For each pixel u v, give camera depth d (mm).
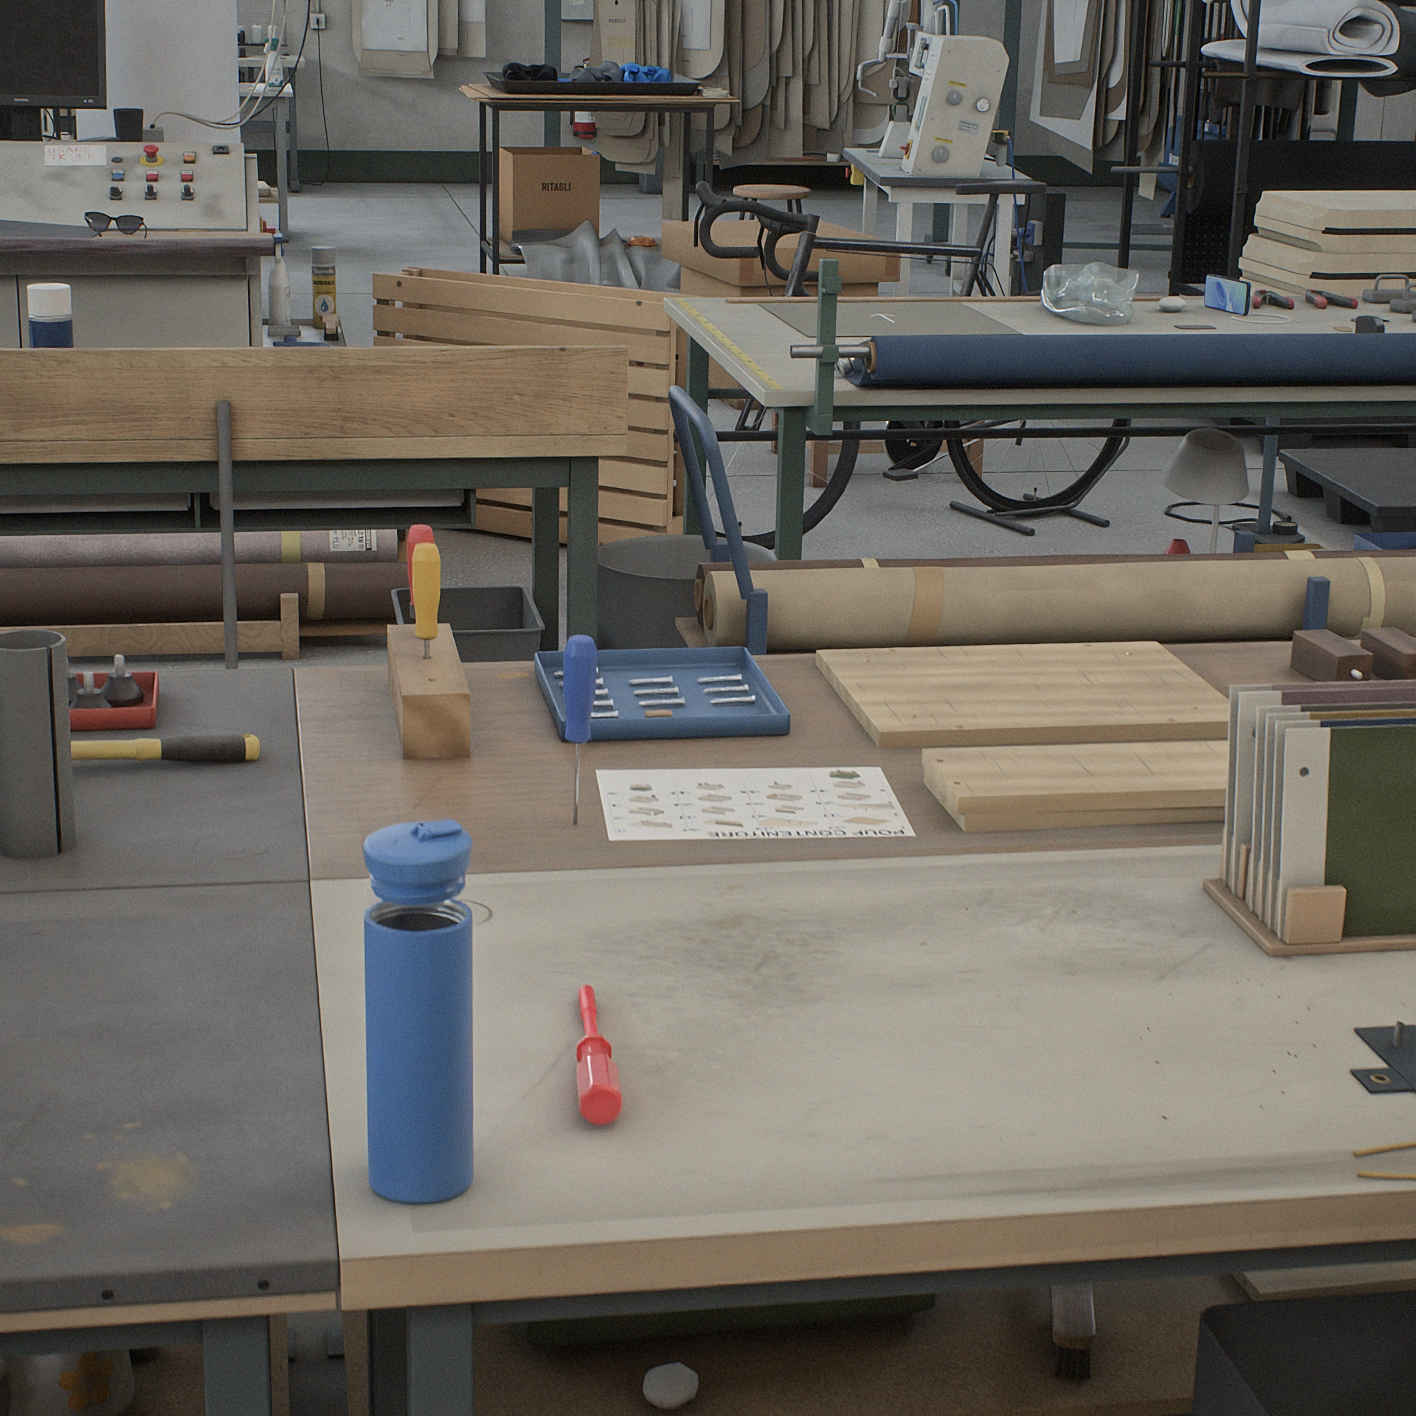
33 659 2355
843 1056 2034
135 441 4016
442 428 4091
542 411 4111
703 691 2961
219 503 4208
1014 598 4334
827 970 2198
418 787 2627
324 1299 1724
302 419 4050
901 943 2259
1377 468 7851
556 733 2808
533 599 4804
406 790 2617
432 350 4053
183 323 6613
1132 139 11953
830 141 12710
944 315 5767
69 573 6038
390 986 1740
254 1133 1884
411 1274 1727
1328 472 7777
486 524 7313
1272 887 2273
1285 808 2239
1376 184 10533
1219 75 9725
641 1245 1750
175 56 7274
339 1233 1746
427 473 4156
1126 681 2985
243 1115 1912
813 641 4302
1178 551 6129
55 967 2167
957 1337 2843
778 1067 2012
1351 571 4451
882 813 2582
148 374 3989
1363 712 2285
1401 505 7370
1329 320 5848
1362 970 2224
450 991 1747
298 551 6197
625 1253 1750
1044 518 7708
